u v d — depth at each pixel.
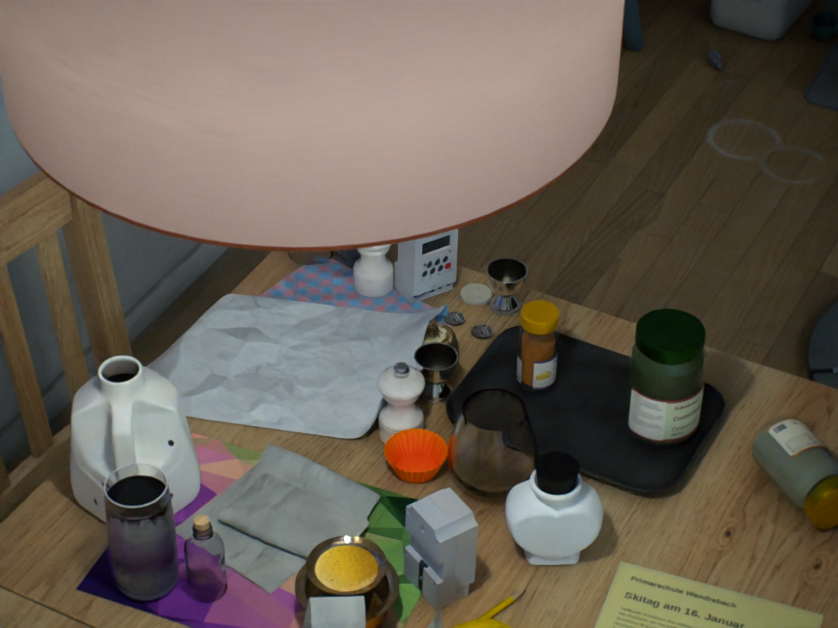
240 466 2.050
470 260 3.555
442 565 1.854
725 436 2.089
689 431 2.058
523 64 1.117
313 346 2.207
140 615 1.884
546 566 1.936
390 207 1.133
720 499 2.012
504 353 2.188
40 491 2.022
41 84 1.154
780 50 4.146
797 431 1.994
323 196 1.119
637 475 2.032
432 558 1.868
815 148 3.847
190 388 2.150
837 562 1.940
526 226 3.639
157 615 1.883
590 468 2.038
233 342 2.212
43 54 1.134
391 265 2.278
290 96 1.074
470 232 3.624
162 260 3.398
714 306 3.447
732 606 1.893
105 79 1.105
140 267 3.337
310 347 2.205
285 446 2.076
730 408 2.125
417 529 1.858
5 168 2.883
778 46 4.159
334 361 2.185
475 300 2.269
